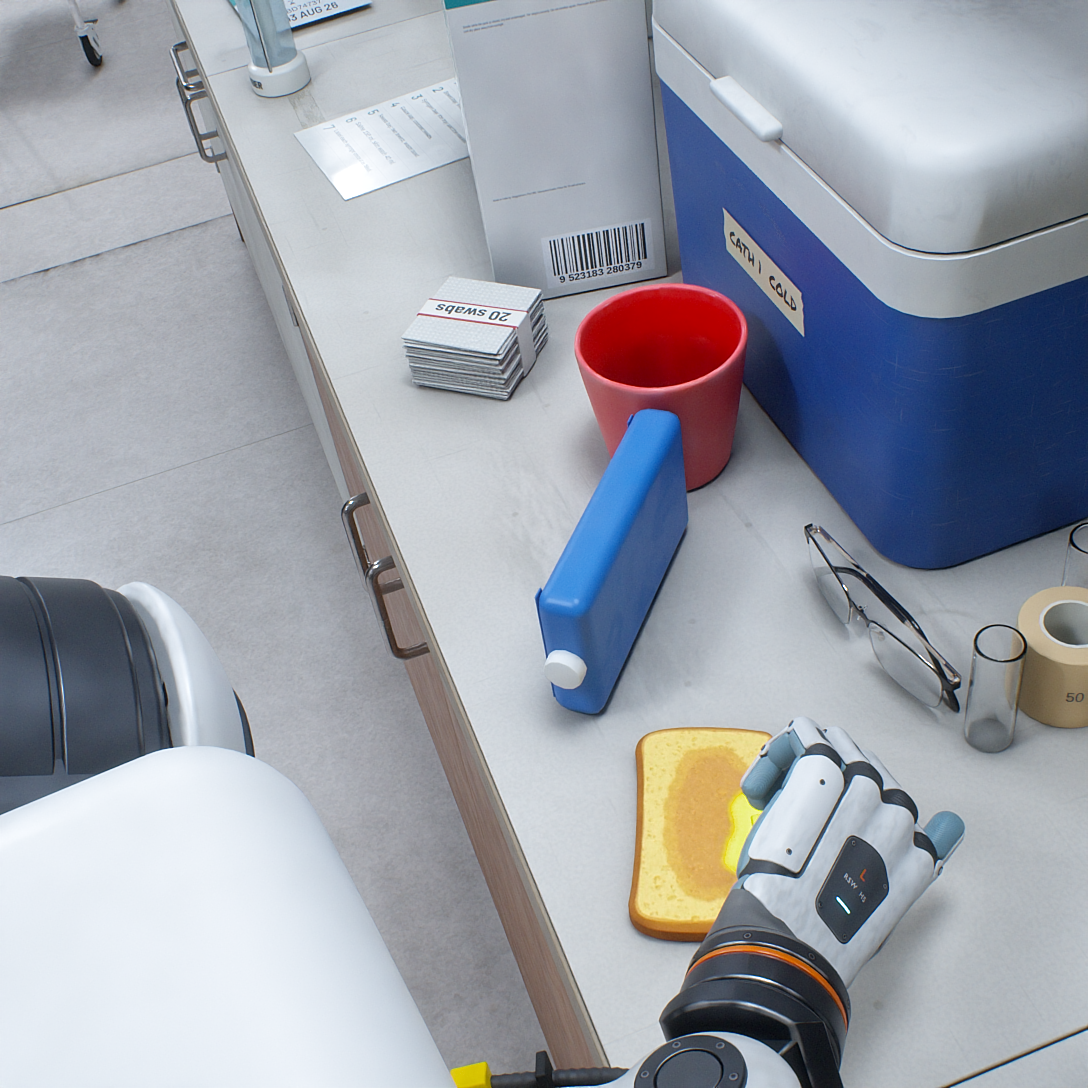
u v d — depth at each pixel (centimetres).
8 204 324.9
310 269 115.7
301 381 222.5
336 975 14.9
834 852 55.8
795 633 80.6
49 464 252.5
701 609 82.9
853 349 76.7
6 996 14.9
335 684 205.2
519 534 89.7
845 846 56.1
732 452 92.4
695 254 97.3
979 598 80.5
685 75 86.7
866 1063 62.3
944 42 71.3
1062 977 63.9
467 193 120.8
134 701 26.5
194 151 330.7
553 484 92.6
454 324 99.5
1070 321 72.0
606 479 78.6
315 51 145.5
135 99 355.5
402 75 138.7
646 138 99.6
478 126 97.4
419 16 148.2
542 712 79.1
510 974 168.2
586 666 75.0
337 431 158.7
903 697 76.3
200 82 171.5
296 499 236.0
